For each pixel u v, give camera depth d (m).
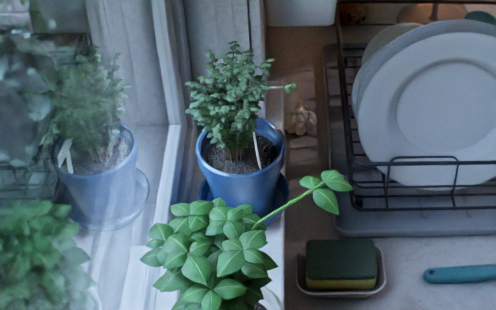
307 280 0.976
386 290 0.998
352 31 1.450
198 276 0.529
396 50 0.974
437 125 1.033
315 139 1.225
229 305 0.562
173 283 0.549
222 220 0.573
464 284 0.997
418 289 0.996
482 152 1.048
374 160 1.051
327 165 1.180
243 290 0.536
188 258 0.540
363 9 1.447
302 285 0.998
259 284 0.601
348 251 0.993
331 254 0.990
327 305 0.985
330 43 1.395
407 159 1.055
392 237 1.066
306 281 0.985
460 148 1.057
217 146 0.794
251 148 0.828
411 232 1.055
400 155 1.051
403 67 0.958
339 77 1.299
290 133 1.231
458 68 0.973
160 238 0.555
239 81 0.786
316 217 1.101
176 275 0.551
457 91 0.996
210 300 0.524
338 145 1.207
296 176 1.165
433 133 1.042
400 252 1.045
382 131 1.025
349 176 1.120
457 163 0.991
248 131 0.760
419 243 1.055
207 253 0.565
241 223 0.592
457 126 1.033
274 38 1.442
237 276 0.557
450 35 0.922
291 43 1.427
